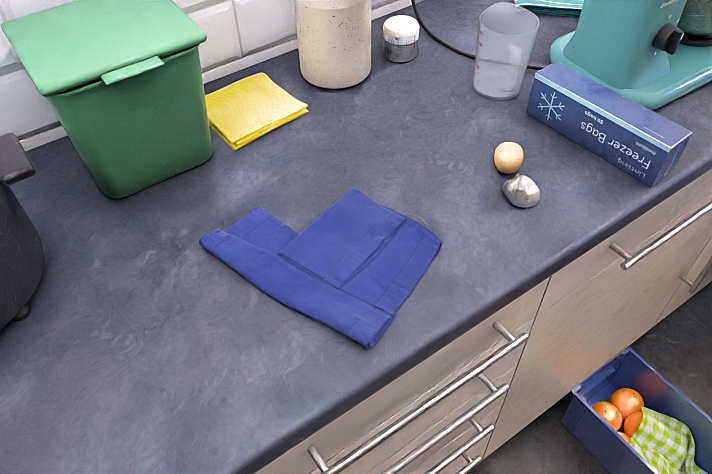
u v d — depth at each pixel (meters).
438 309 0.698
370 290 0.713
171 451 0.592
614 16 0.877
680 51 0.984
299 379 0.642
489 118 0.934
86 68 0.677
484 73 1.015
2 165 0.654
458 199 0.817
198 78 0.772
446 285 0.721
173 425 0.610
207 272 0.741
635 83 0.913
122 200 0.828
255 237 0.774
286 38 1.056
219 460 0.585
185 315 0.699
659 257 1.133
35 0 0.785
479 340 0.823
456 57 1.049
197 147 0.844
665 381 1.444
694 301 1.793
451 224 0.787
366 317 0.680
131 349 0.670
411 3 1.172
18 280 0.672
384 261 0.744
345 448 0.780
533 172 0.850
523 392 1.165
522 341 0.794
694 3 0.914
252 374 0.647
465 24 1.123
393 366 0.654
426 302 0.705
